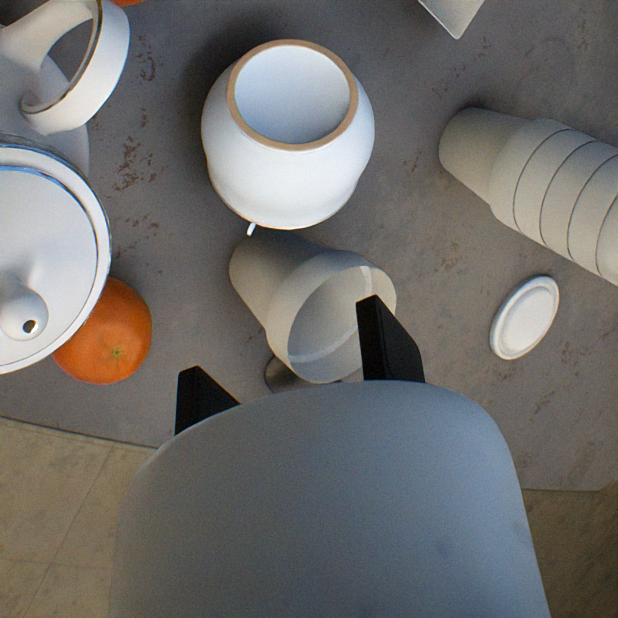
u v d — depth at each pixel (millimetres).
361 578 106
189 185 534
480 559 111
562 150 581
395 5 596
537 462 939
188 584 112
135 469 1539
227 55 524
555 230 567
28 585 1449
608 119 802
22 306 282
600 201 542
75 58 462
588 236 545
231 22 519
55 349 342
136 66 488
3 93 341
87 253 332
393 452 124
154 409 568
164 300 547
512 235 761
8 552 1400
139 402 558
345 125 460
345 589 104
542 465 949
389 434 127
